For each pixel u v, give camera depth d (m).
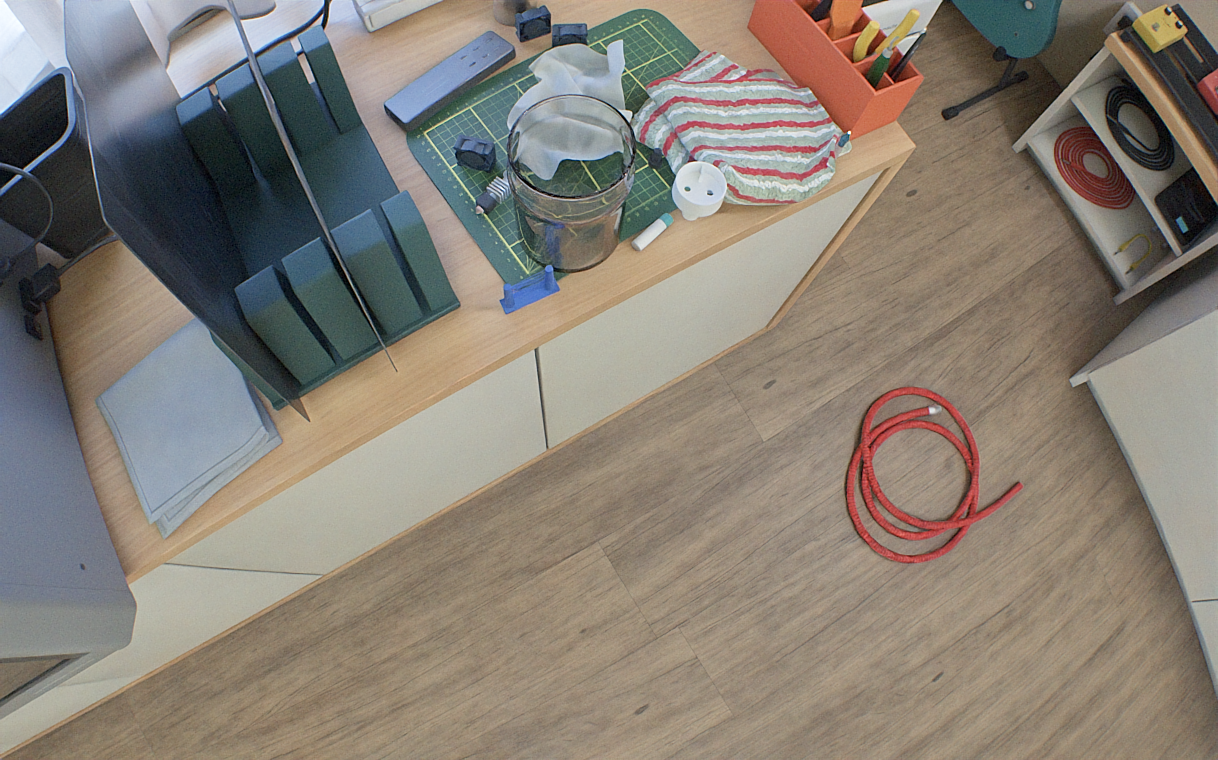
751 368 1.257
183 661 1.065
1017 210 1.385
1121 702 1.152
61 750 0.984
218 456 0.572
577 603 1.147
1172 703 1.154
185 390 0.583
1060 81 1.488
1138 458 1.163
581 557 1.165
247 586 0.870
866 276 1.315
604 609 1.148
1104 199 1.335
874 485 1.201
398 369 0.613
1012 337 1.312
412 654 1.108
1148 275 1.241
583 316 0.642
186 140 0.537
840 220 0.844
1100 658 1.173
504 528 1.167
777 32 0.683
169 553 0.565
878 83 0.645
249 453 0.576
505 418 0.836
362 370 0.610
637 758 1.093
